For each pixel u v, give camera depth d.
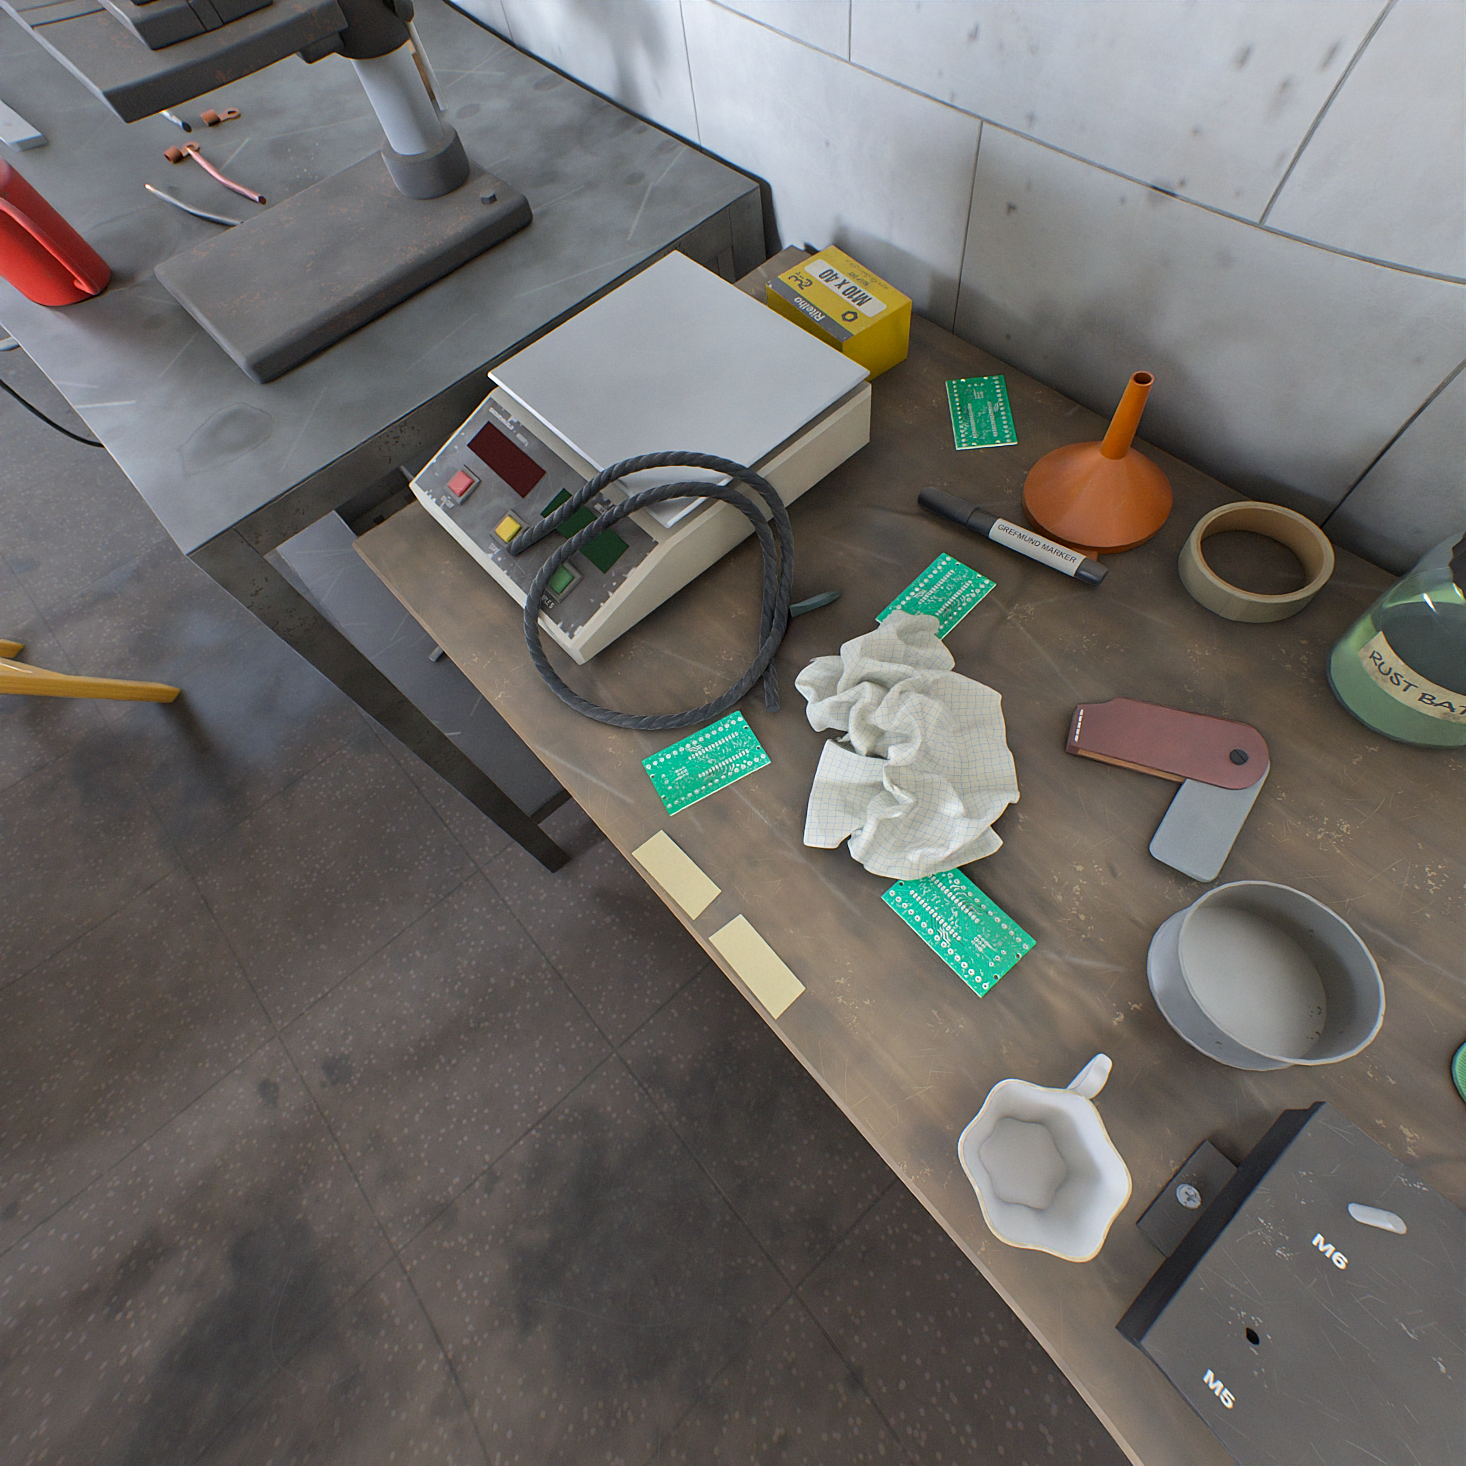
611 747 0.560
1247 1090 0.424
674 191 0.784
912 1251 1.119
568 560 0.578
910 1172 0.425
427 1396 1.117
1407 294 0.464
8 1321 1.237
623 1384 1.093
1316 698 0.517
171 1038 1.378
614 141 0.836
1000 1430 1.034
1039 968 0.463
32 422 2.173
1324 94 0.443
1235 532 0.580
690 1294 1.127
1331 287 0.485
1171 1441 0.374
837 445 0.614
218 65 0.594
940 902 0.483
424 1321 1.152
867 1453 1.038
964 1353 1.066
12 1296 1.249
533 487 0.606
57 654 1.801
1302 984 0.440
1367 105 0.436
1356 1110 0.417
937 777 0.498
